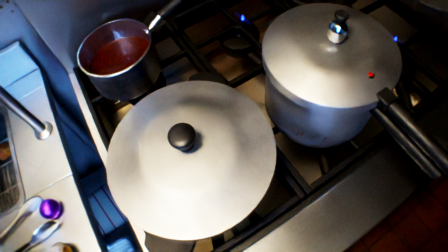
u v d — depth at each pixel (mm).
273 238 522
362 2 919
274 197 805
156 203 434
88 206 624
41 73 816
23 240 572
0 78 773
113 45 731
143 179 451
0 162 784
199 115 495
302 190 561
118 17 754
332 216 530
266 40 516
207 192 431
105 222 1230
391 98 433
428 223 1316
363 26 493
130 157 475
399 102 623
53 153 673
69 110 1042
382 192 541
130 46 722
